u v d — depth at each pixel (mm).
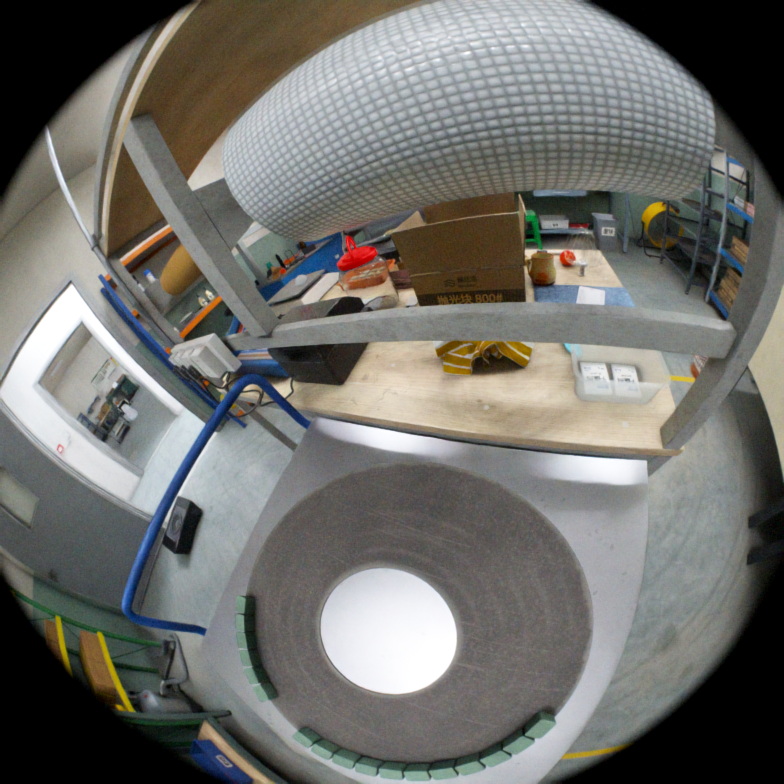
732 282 582
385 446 437
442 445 398
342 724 120
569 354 435
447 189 203
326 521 371
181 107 139
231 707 394
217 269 308
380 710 137
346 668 196
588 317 186
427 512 331
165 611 920
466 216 586
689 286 1062
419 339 302
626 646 299
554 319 206
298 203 226
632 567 163
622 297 461
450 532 300
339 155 164
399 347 643
